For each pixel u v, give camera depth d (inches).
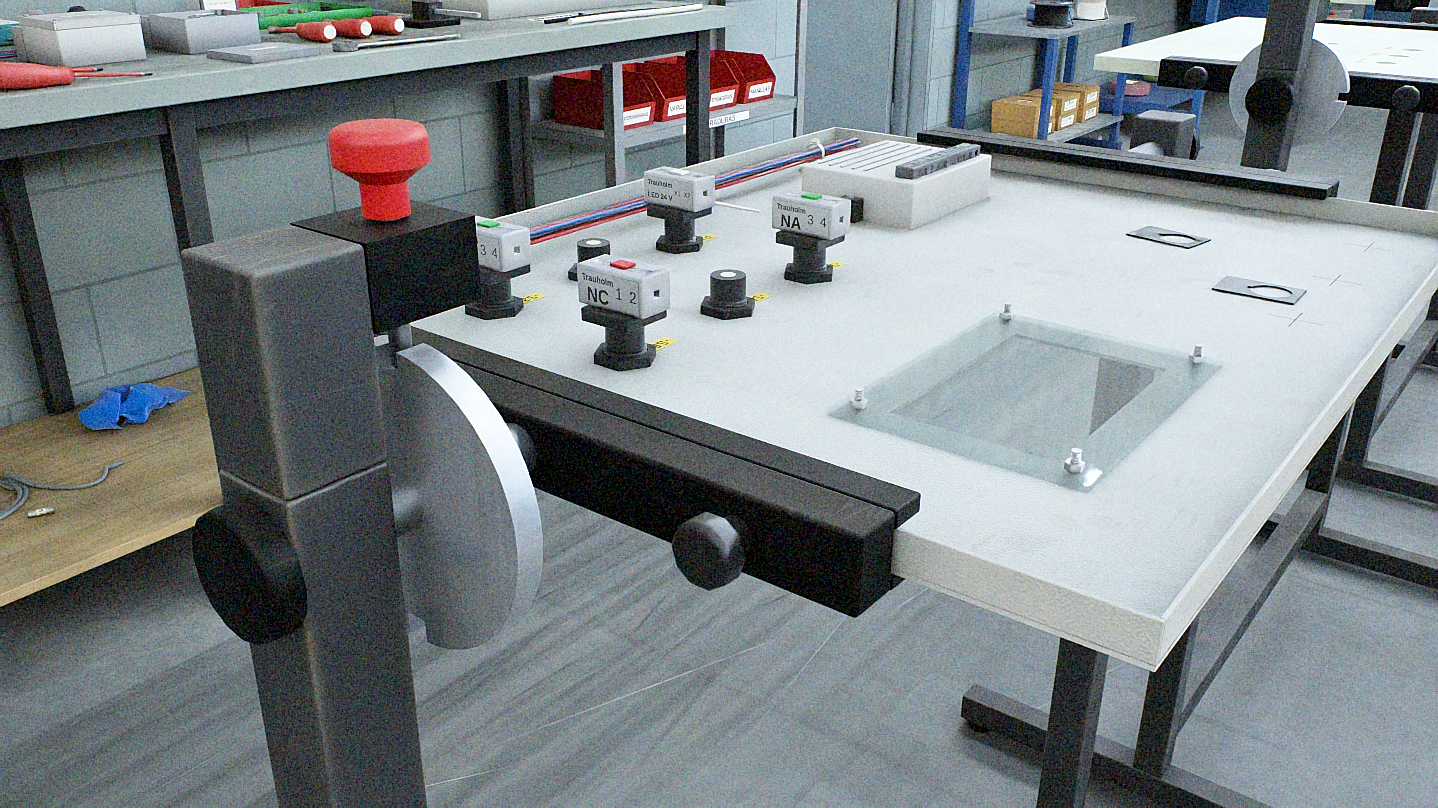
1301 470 19.21
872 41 197.48
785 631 79.77
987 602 15.58
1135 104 228.34
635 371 22.88
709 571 15.92
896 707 72.50
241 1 99.39
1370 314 26.11
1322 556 88.98
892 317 25.78
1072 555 16.72
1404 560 84.46
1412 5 89.74
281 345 14.22
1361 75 51.98
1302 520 82.64
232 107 73.00
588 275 22.74
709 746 69.16
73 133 66.05
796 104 144.48
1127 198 35.54
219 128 101.50
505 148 124.97
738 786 66.12
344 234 15.20
